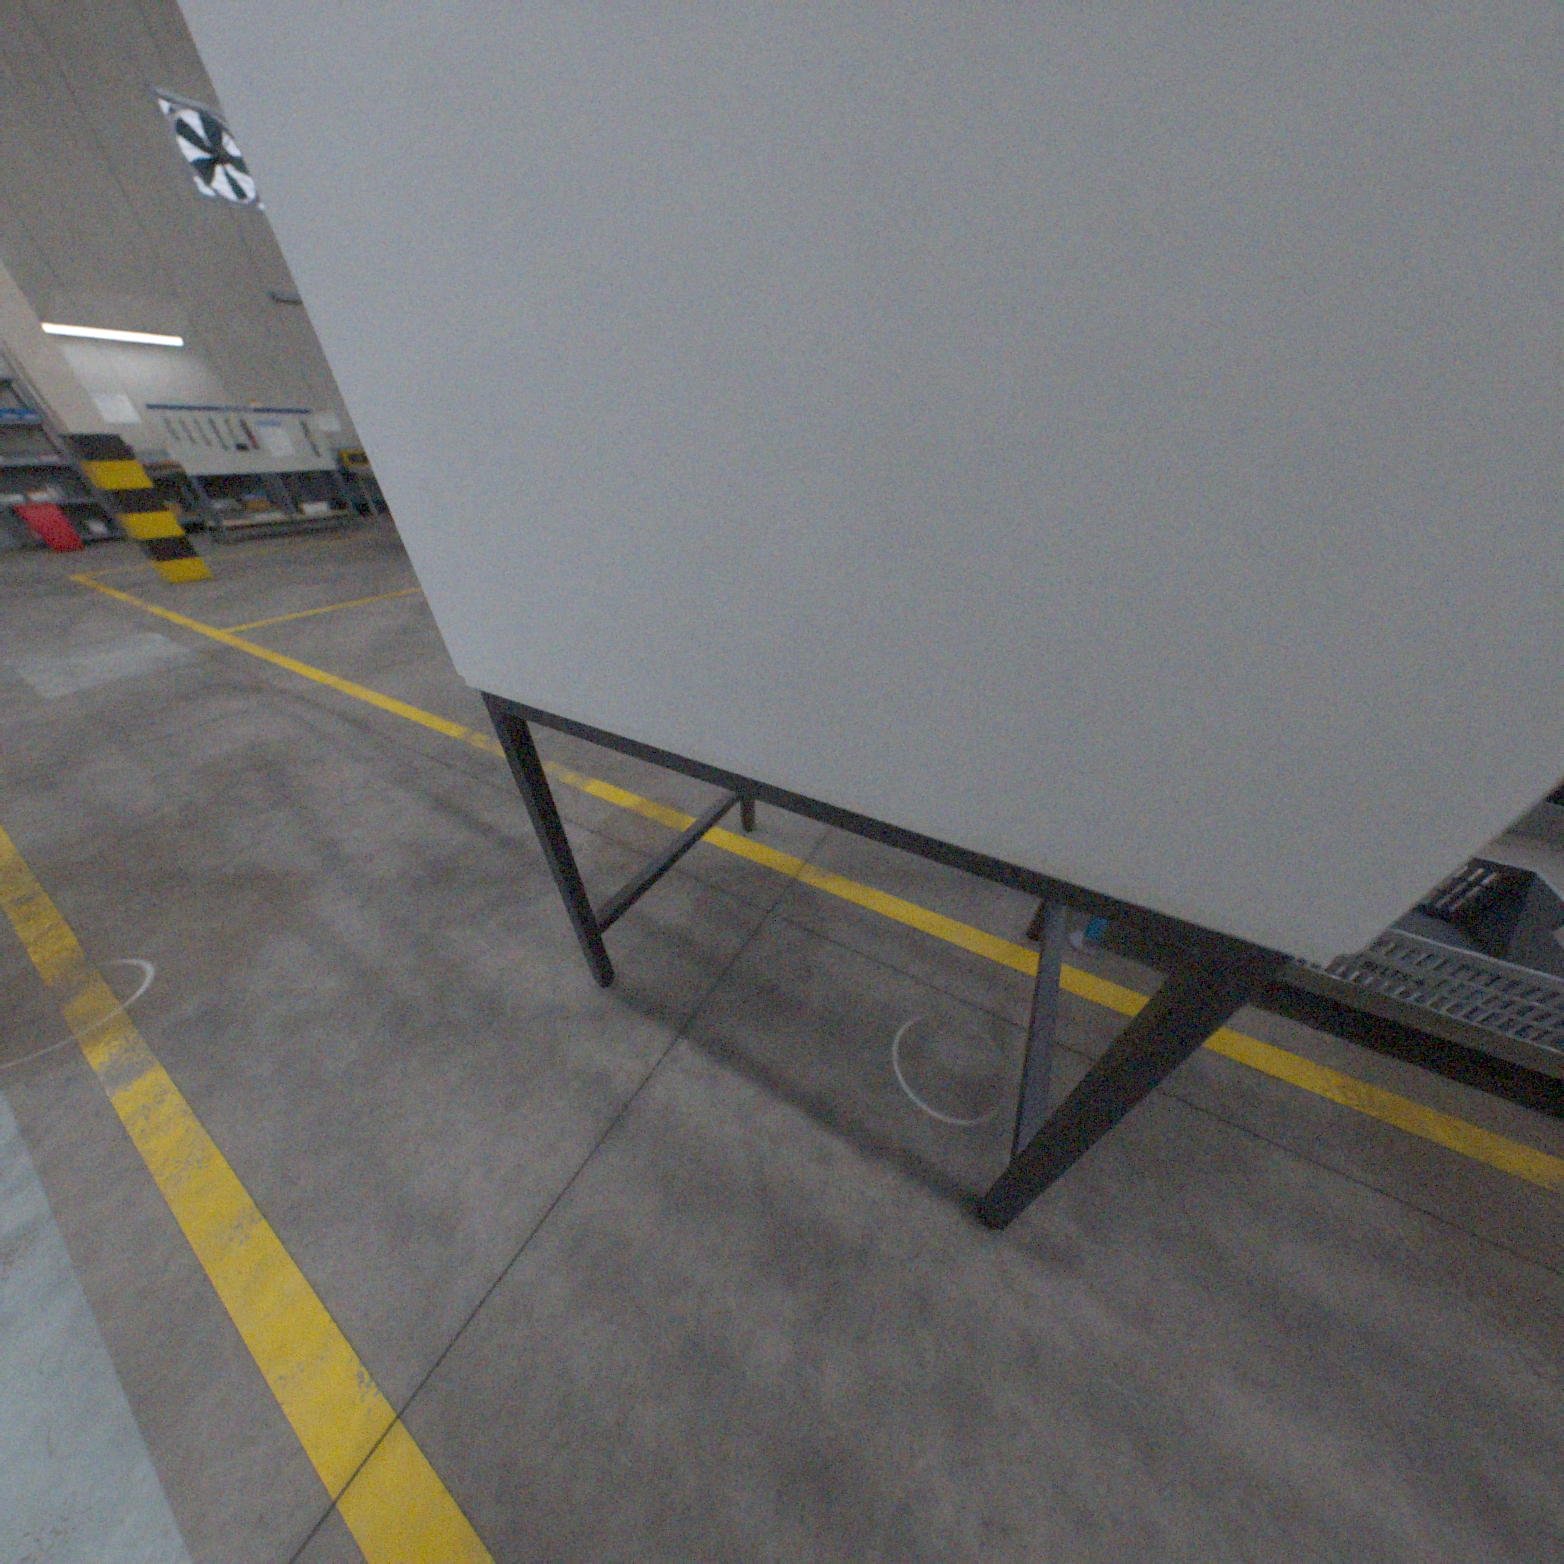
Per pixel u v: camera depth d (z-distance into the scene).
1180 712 0.305
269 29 0.365
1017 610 0.320
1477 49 0.165
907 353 0.280
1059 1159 0.644
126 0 6.035
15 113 5.674
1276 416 0.226
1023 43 0.208
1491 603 0.224
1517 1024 0.939
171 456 7.241
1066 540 0.289
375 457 0.564
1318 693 0.269
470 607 0.626
